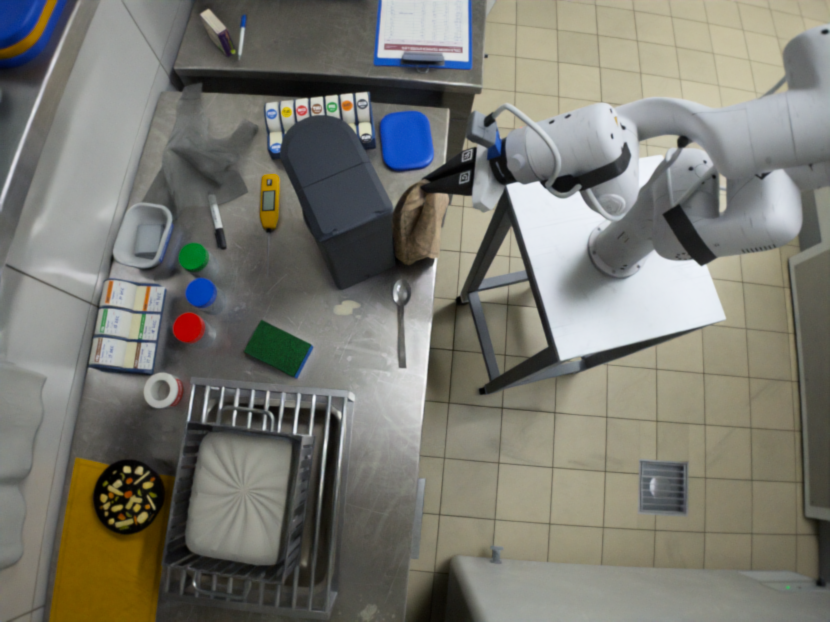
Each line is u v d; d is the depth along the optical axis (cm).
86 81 84.5
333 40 110.4
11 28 42.2
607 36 220.1
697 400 178.9
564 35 219.7
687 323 94.1
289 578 80.8
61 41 46.1
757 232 59.1
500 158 63.1
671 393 179.6
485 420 177.7
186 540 69.4
